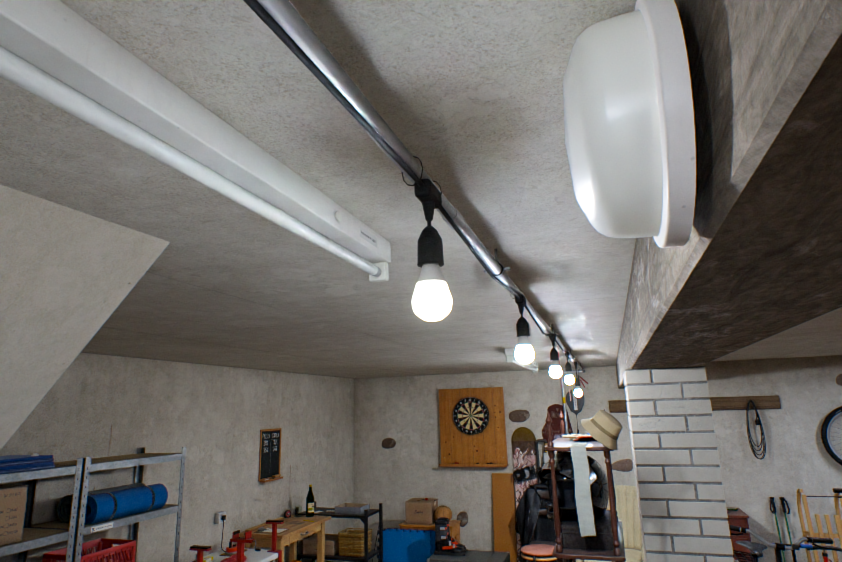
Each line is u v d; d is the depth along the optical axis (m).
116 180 0.995
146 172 0.966
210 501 4.609
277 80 0.709
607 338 3.644
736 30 0.372
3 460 2.739
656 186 0.481
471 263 1.641
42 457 2.928
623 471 6.139
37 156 0.896
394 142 0.742
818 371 5.746
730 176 0.428
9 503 2.732
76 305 1.281
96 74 0.597
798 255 0.629
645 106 0.459
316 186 1.047
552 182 1.059
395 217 1.228
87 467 3.117
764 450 5.696
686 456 2.546
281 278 1.759
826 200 0.455
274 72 0.692
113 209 1.134
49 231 1.120
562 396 6.397
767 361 5.915
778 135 0.340
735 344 1.627
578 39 0.527
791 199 0.451
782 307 0.986
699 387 2.588
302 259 1.546
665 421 2.604
